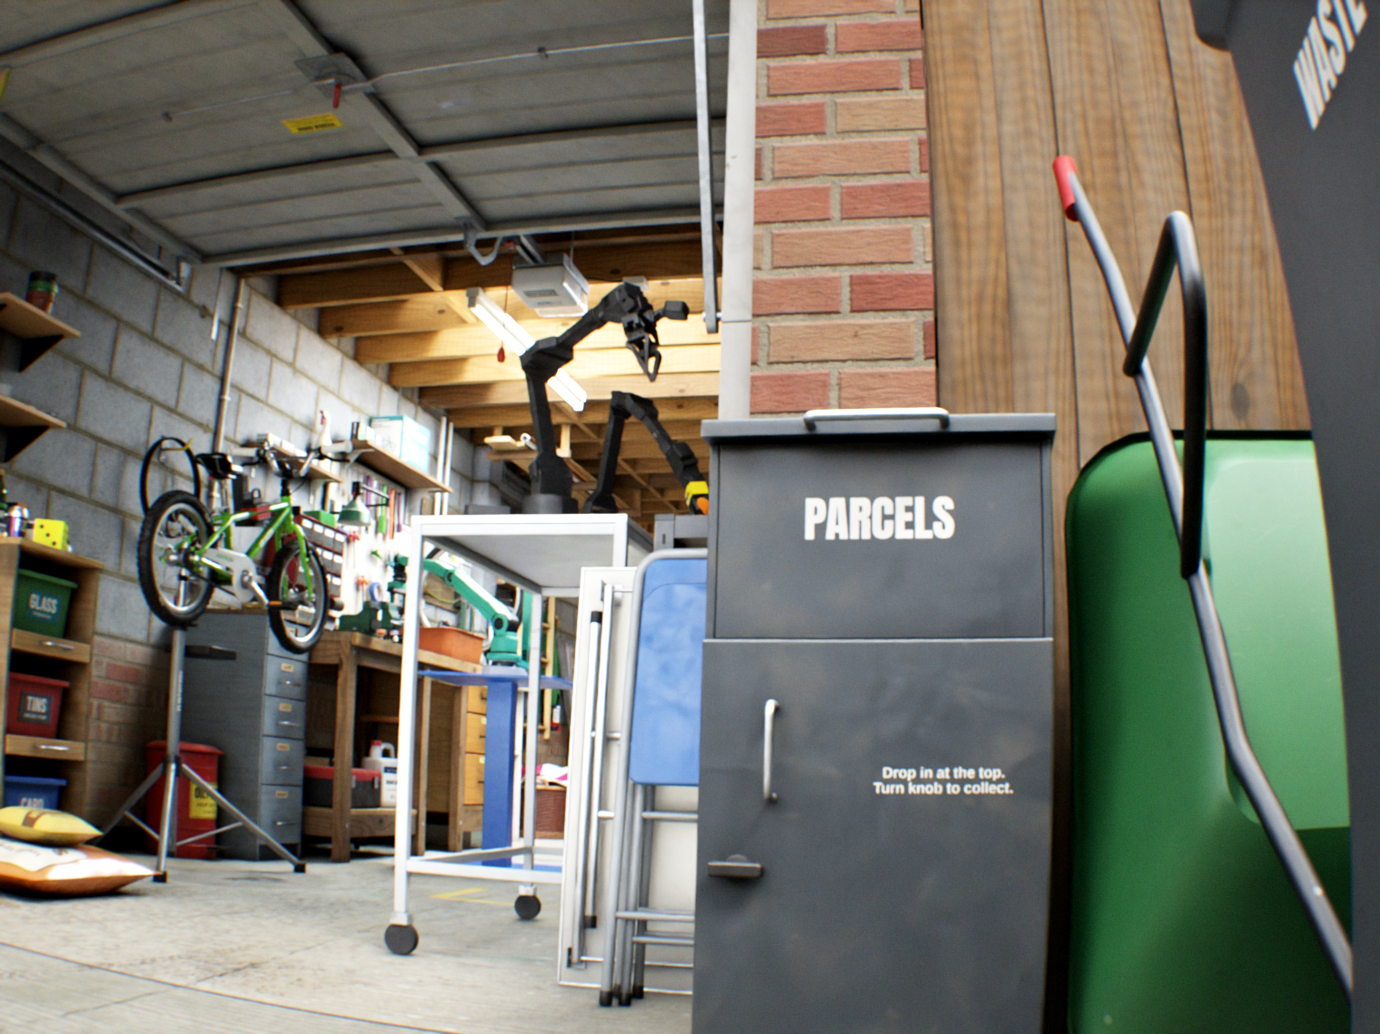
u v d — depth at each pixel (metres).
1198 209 1.799
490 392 6.879
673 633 2.247
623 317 2.655
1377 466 0.608
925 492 1.435
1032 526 1.403
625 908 2.185
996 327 1.826
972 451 1.433
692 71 3.119
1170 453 1.341
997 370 1.813
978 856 1.322
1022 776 1.330
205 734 4.479
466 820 5.973
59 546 3.336
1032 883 1.305
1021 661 1.355
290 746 4.639
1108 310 1.797
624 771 2.197
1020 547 1.401
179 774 3.810
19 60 2.800
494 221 4.050
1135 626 1.354
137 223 3.883
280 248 4.201
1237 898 1.135
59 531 3.343
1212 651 1.199
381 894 3.655
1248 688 1.184
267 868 4.133
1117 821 1.310
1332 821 1.109
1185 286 1.022
